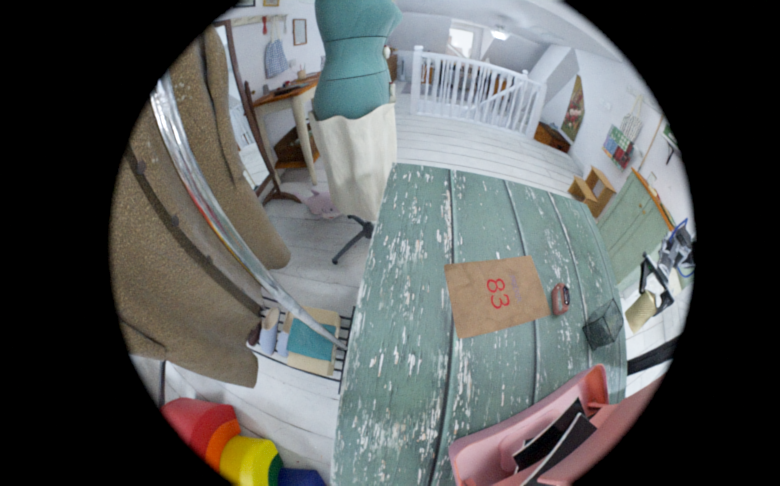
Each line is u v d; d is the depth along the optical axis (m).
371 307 0.366
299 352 0.716
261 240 0.558
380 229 0.463
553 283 0.396
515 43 2.108
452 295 0.381
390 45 2.934
